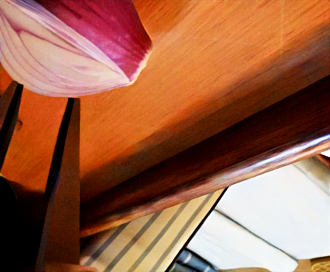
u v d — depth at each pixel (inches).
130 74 6.71
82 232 15.12
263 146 8.07
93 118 11.29
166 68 8.83
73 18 5.47
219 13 7.27
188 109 9.75
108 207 13.66
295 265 40.38
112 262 16.66
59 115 11.68
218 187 9.34
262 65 7.97
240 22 7.30
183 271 46.16
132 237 17.73
